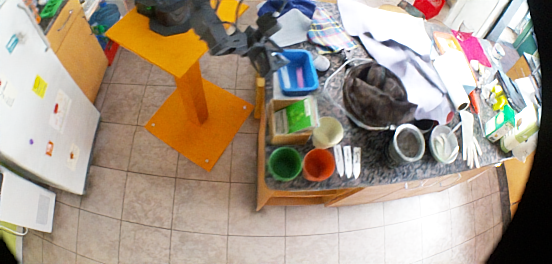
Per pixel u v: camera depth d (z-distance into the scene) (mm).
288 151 631
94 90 1612
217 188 1480
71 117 1241
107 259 1153
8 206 794
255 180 1520
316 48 894
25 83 828
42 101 966
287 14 927
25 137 822
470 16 2033
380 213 1408
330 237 1335
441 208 1393
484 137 727
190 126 1671
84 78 1468
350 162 678
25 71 823
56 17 1041
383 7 1427
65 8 1152
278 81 807
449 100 714
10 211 800
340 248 1295
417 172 661
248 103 1784
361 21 897
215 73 1917
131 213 1343
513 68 1357
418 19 1007
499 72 879
